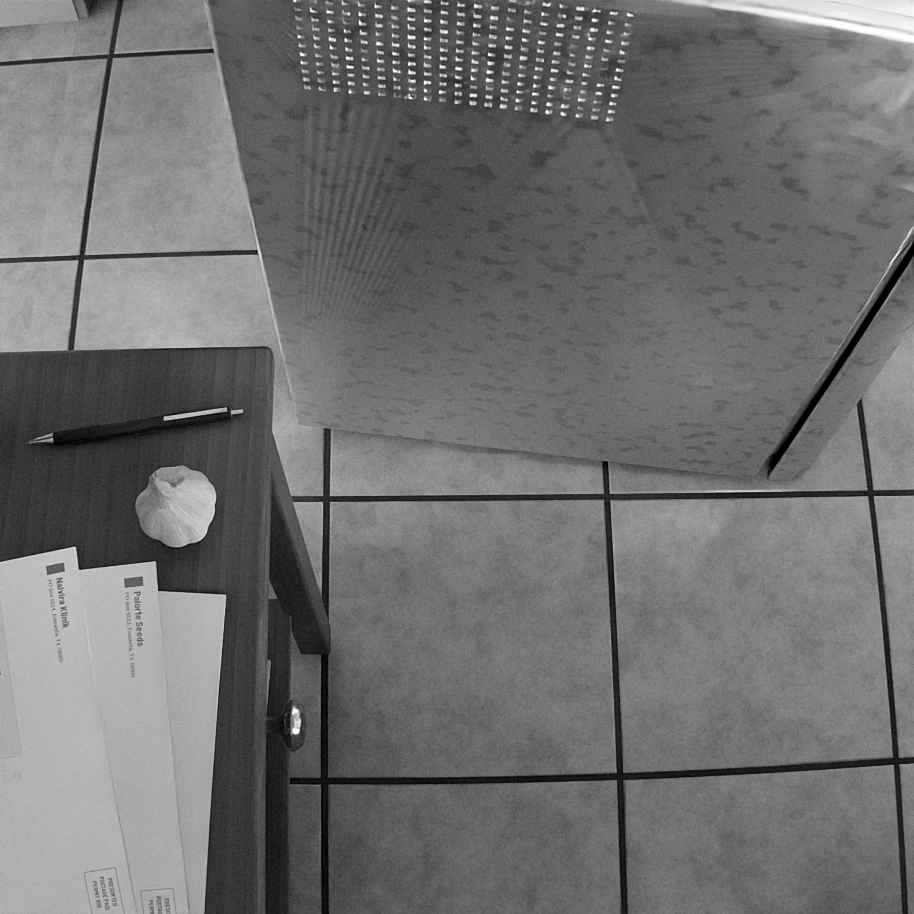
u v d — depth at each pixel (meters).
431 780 1.511
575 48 0.890
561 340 1.318
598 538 1.617
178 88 1.836
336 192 1.105
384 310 1.301
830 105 0.907
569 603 1.588
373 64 0.933
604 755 1.524
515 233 1.136
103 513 0.839
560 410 1.481
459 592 1.589
